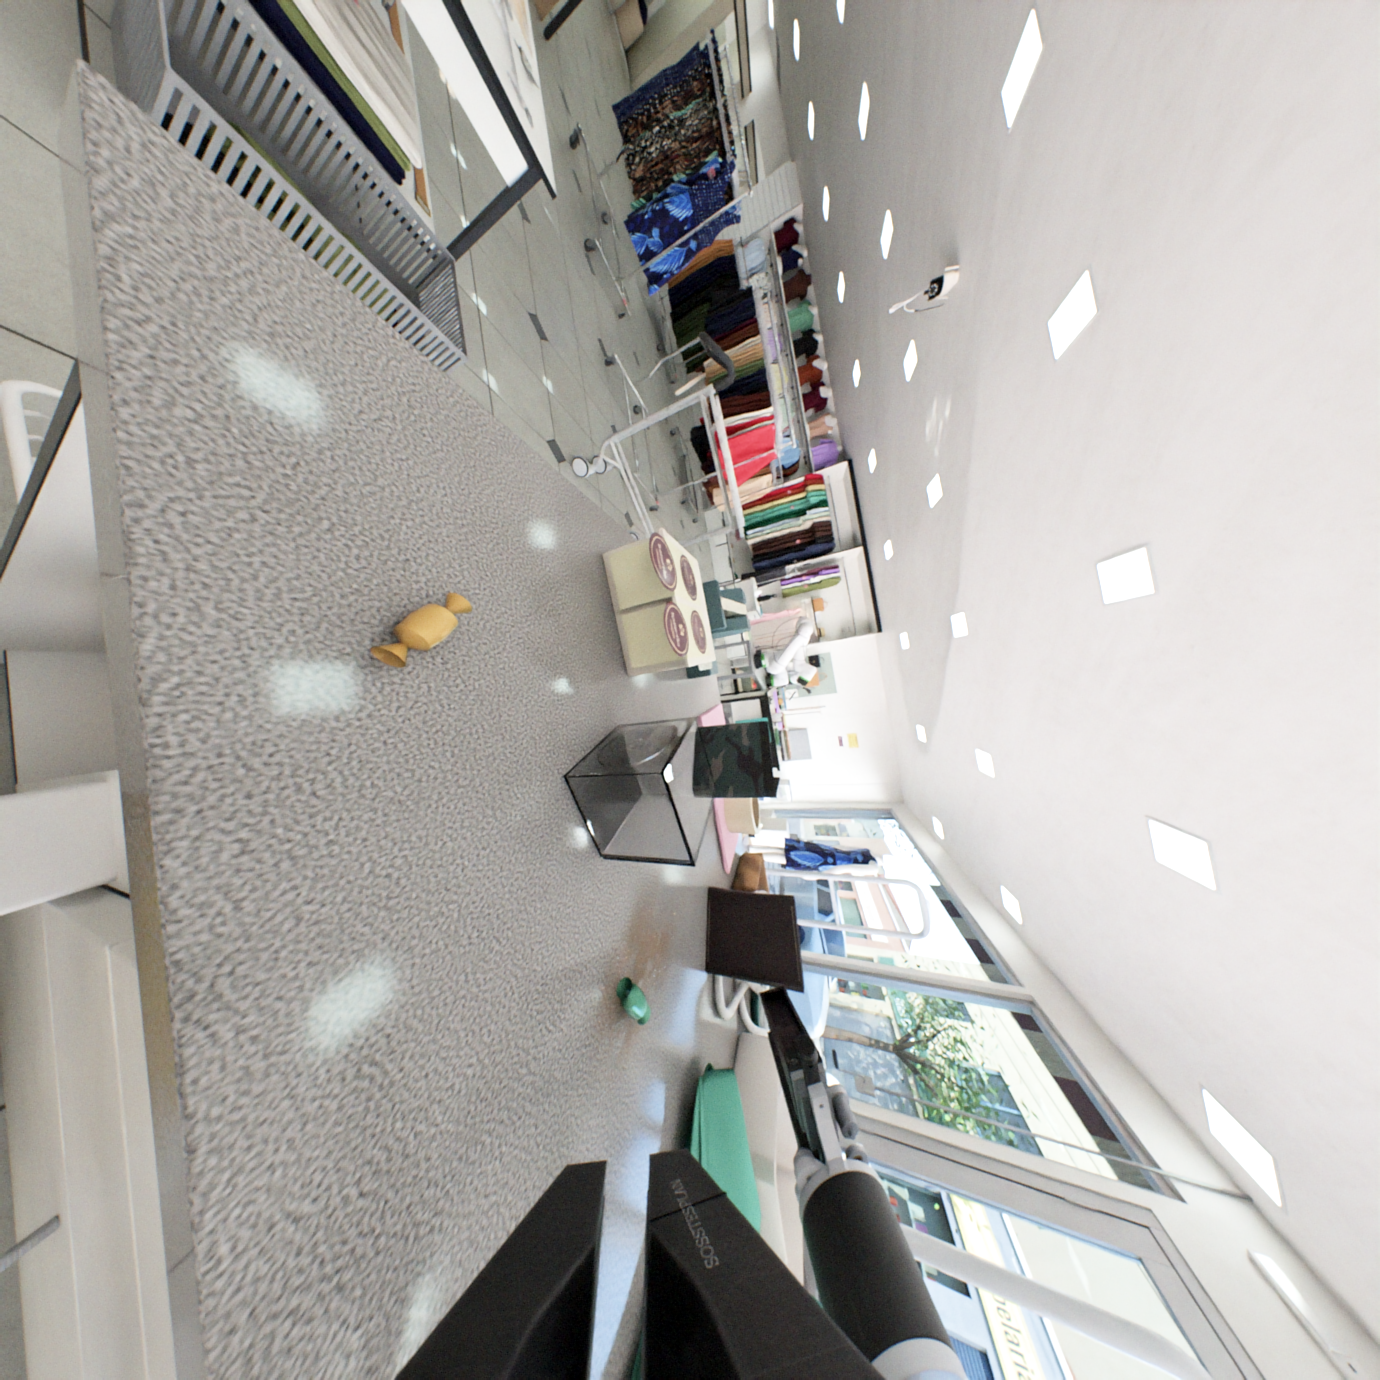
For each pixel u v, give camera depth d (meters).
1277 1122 1.096
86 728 0.418
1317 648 0.849
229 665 0.085
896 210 2.466
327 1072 0.090
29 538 0.213
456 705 0.141
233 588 0.088
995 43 1.455
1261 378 0.867
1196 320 0.970
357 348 0.126
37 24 0.515
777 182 5.093
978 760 2.604
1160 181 0.998
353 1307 0.088
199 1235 0.070
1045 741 1.855
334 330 0.120
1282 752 0.943
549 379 1.725
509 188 0.866
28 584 0.262
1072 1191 1.295
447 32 0.660
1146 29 0.973
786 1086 0.248
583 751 0.217
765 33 5.374
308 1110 0.086
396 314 0.808
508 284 1.526
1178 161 0.953
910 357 2.613
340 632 0.108
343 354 0.121
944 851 3.602
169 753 0.075
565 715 0.206
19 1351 0.375
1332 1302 1.019
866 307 3.302
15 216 0.475
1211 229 0.911
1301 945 0.969
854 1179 0.173
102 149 0.080
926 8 1.828
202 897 0.077
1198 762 1.148
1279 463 0.861
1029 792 2.064
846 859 3.117
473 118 0.759
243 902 0.082
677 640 0.244
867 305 3.270
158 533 0.079
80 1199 0.188
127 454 0.076
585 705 0.227
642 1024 0.215
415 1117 0.106
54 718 0.401
